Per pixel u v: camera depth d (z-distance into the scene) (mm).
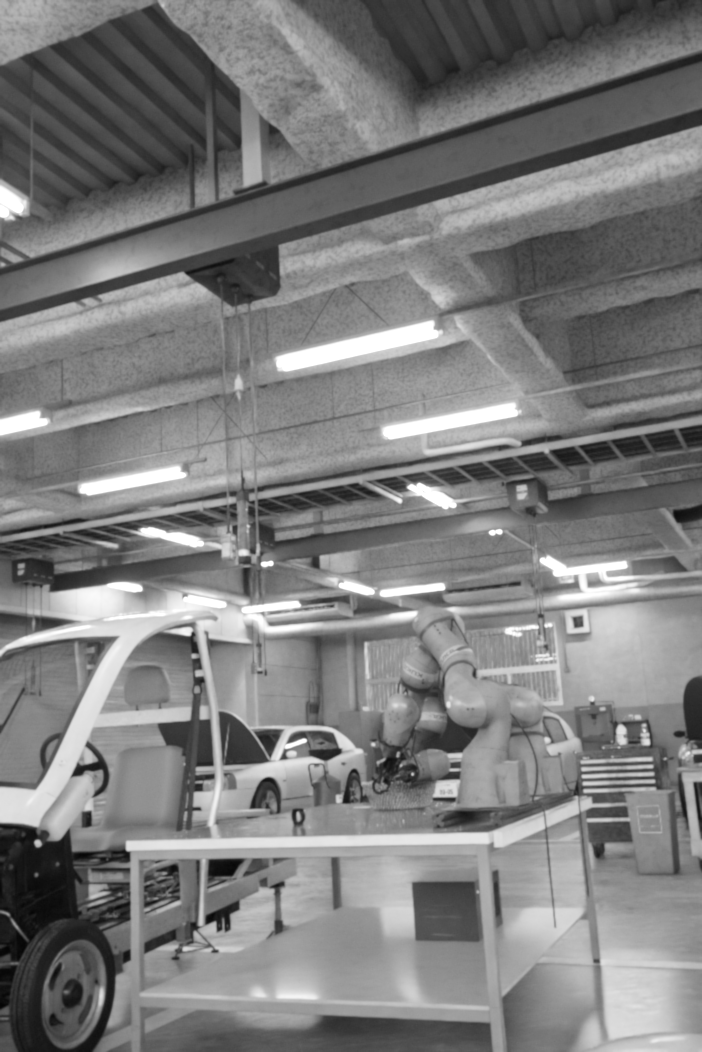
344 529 14700
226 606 18530
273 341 8925
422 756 4354
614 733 19665
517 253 8101
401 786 4491
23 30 4566
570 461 10245
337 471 10582
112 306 6682
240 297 5506
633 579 16794
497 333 7258
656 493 11362
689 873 7352
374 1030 3719
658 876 7279
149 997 3474
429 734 4405
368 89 5360
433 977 3468
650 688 19659
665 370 8086
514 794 3586
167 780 4698
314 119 4670
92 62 5824
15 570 13652
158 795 4704
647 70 4166
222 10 3982
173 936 4403
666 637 19697
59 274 5402
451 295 6590
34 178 6898
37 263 5474
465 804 3607
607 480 11587
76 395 9776
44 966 3384
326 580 17434
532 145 4380
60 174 6845
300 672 21626
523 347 7543
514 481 10951
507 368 7975
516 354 7662
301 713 21412
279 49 4219
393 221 5622
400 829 3437
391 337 6886
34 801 3665
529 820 3562
